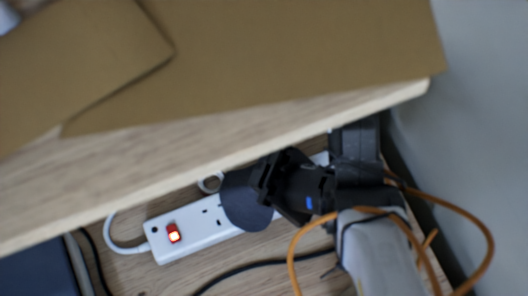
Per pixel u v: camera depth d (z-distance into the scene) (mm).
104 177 521
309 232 1025
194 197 1047
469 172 929
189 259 1011
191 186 1053
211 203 1011
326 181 836
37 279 896
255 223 1000
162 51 505
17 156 528
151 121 466
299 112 541
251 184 870
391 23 476
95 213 518
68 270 901
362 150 786
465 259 1053
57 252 912
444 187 1028
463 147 918
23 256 911
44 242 919
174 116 464
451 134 939
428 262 611
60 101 496
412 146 1089
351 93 547
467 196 963
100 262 1006
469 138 892
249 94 462
